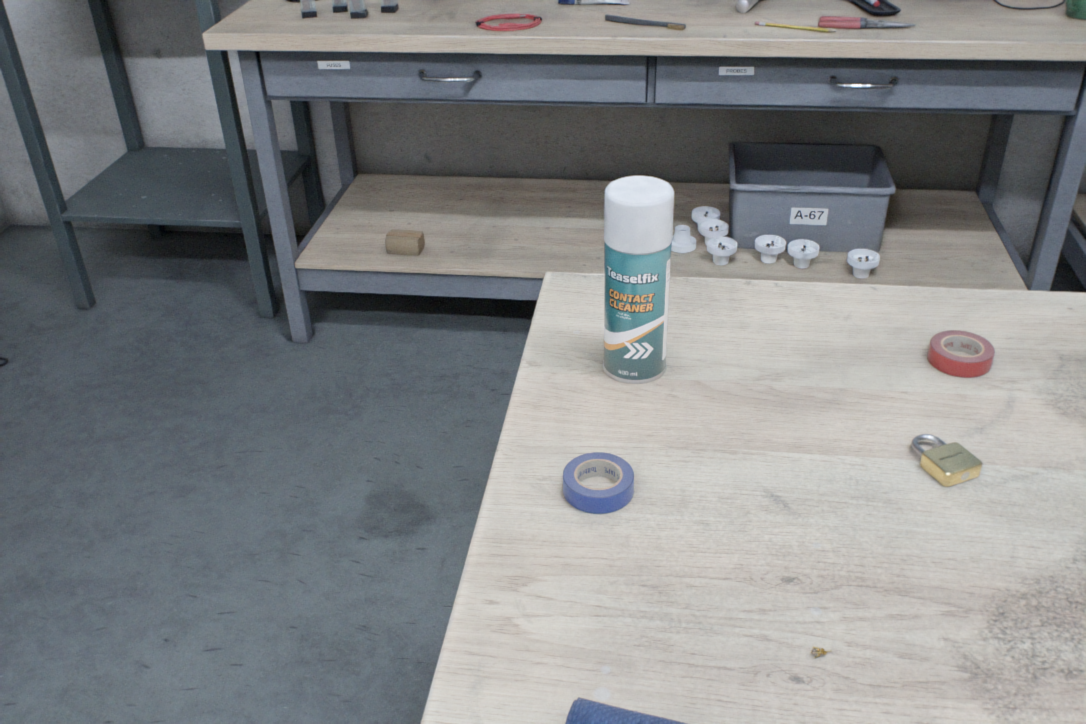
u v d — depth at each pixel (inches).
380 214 113.35
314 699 70.46
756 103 88.64
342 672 72.34
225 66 98.96
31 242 132.00
